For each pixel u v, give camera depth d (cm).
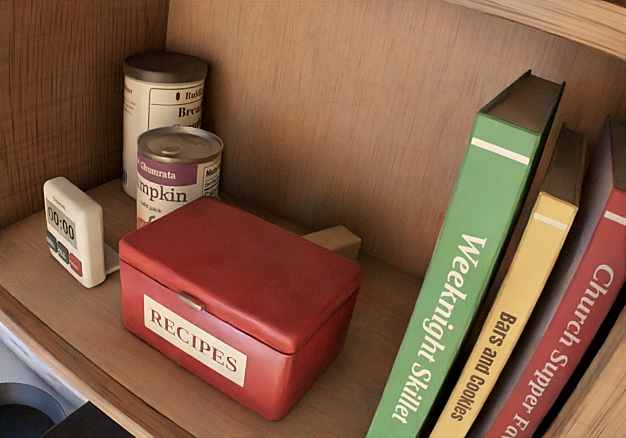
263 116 55.1
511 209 20.2
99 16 48.2
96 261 41.4
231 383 34.3
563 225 20.2
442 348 24.3
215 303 32.0
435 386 25.3
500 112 21.4
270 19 50.4
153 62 51.5
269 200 58.8
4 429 88.6
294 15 48.9
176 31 56.8
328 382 38.2
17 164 46.4
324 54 48.9
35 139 47.3
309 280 35.0
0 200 46.0
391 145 49.0
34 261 44.0
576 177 23.7
